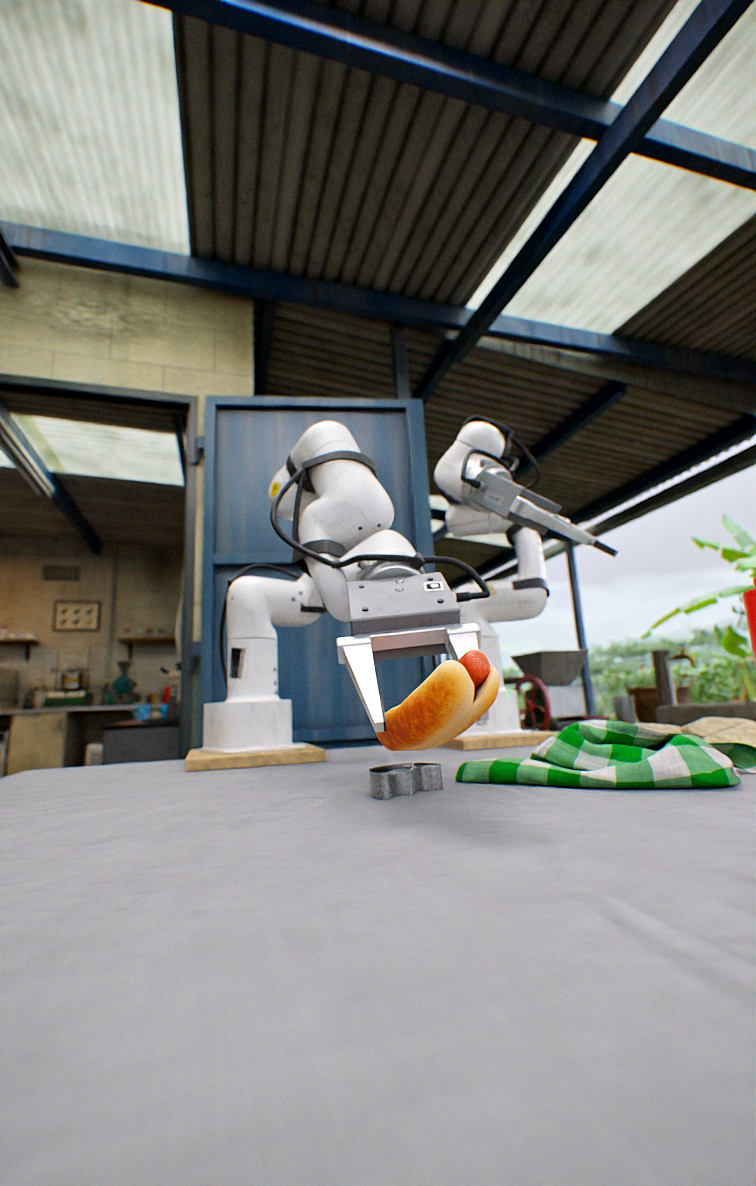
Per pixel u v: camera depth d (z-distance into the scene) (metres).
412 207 1.875
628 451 3.527
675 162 1.610
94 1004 0.140
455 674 0.307
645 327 2.605
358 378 2.938
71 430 3.518
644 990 0.135
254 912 0.198
